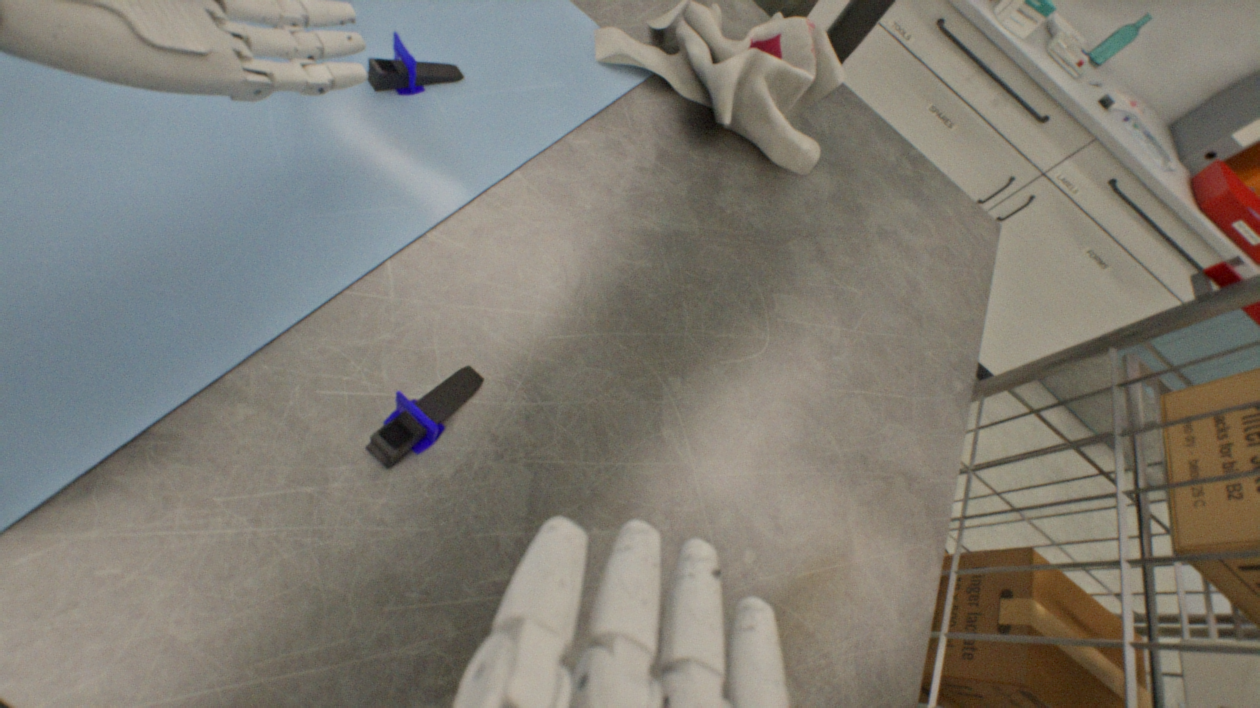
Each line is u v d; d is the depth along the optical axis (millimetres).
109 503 230
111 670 209
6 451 222
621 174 458
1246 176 1556
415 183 365
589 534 313
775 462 394
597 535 315
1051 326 1849
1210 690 417
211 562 237
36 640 204
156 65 208
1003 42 1388
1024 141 1527
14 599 206
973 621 932
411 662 252
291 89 273
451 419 308
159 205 290
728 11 670
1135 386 645
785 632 339
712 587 123
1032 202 1622
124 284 267
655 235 443
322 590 249
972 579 989
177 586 228
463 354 328
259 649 231
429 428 281
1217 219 1438
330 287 310
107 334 255
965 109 1550
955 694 941
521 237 385
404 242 342
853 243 562
